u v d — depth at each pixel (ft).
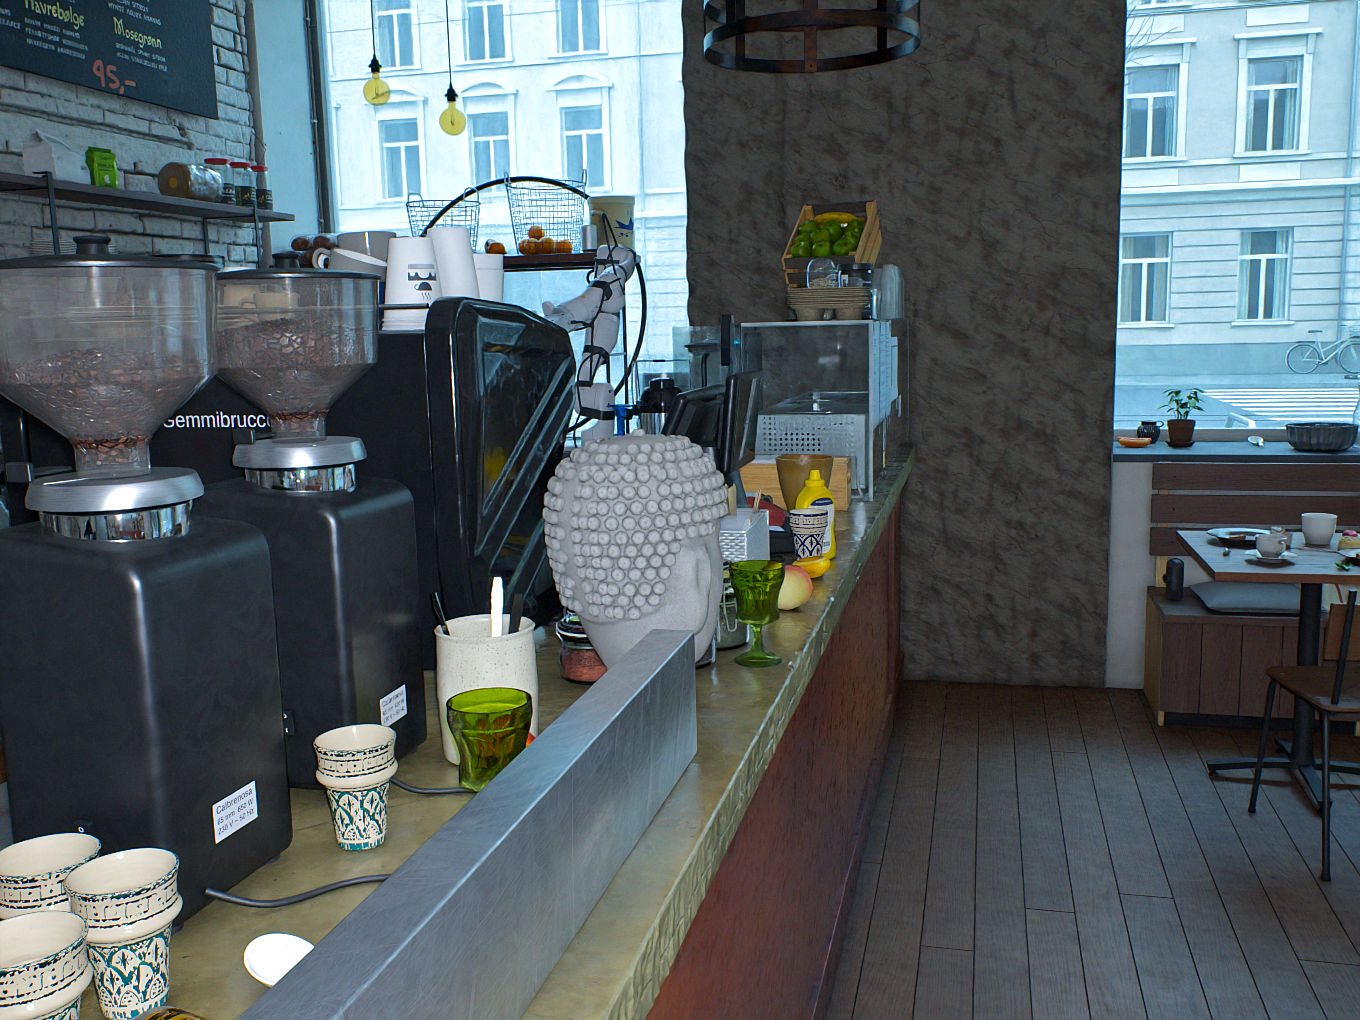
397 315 5.321
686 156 16.240
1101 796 12.409
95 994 3.072
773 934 6.639
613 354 17.242
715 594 5.118
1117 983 8.947
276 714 3.743
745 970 5.850
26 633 3.283
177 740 3.307
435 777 4.499
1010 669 16.200
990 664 16.253
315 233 19.264
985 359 15.684
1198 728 14.355
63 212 14.151
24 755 3.353
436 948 2.449
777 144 15.964
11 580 3.269
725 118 16.036
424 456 5.168
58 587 3.228
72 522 3.307
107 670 3.226
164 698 3.253
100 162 13.841
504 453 5.544
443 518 5.163
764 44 15.778
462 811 2.937
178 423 5.438
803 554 7.989
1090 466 15.559
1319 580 11.297
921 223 15.590
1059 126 15.025
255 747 3.643
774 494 10.615
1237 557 12.129
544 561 5.944
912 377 15.912
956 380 15.781
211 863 3.456
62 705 3.288
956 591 16.251
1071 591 15.871
